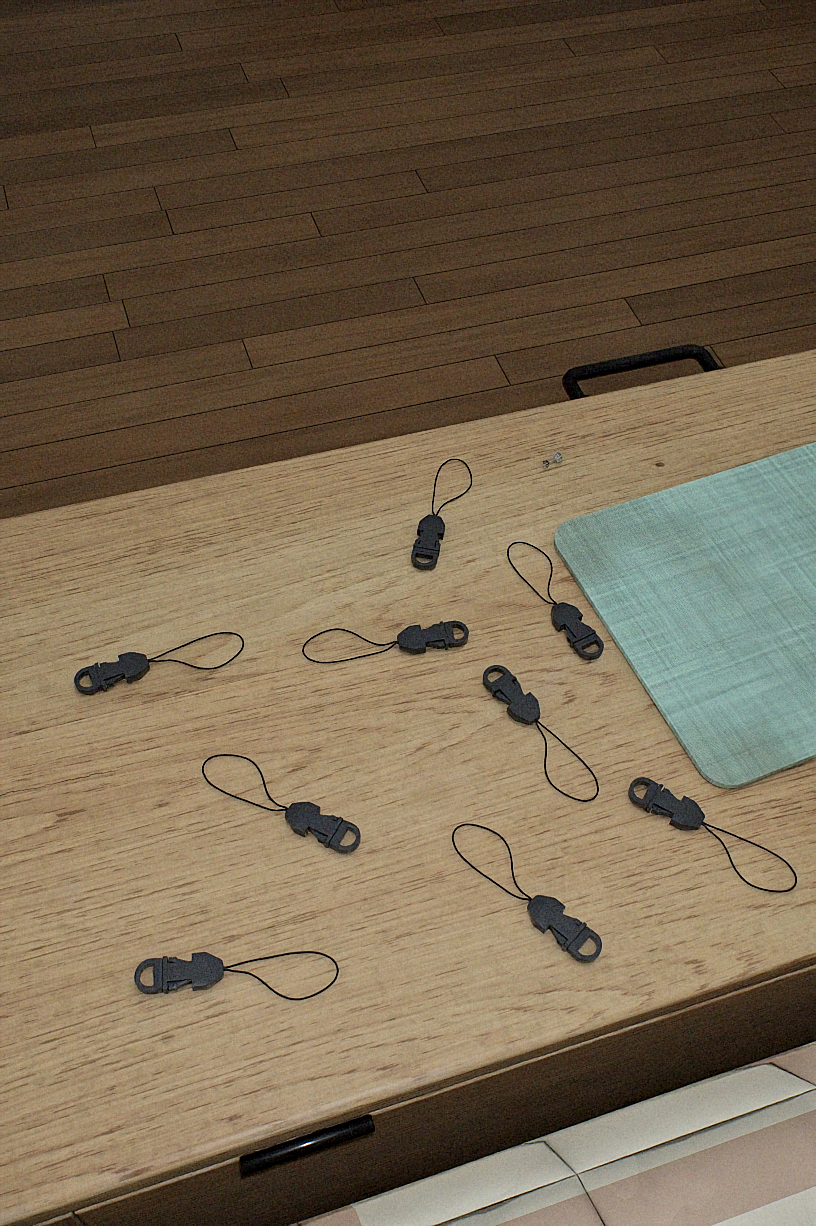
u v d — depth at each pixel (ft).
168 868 1.899
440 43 6.335
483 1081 1.814
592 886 1.906
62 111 5.832
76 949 1.816
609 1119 1.410
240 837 1.935
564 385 2.642
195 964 1.786
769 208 5.561
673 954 1.844
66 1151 1.646
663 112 6.014
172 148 5.680
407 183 5.579
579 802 1.994
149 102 5.906
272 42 6.282
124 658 2.107
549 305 5.091
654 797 1.980
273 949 1.826
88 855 1.907
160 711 2.070
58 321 4.922
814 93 6.170
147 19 6.376
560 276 5.210
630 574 2.269
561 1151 1.351
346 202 5.475
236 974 1.801
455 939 1.846
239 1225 2.065
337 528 2.331
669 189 5.622
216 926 1.845
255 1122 1.677
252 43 6.269
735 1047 2.219
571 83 6.145
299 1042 1.745
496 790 2.002
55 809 1.953
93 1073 1.709
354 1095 1.704
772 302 5.155
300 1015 1.768
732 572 2.280
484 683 2.113
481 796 1.994
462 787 2.003
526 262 5.259
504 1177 1.319
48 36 6.239
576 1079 2.006
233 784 1.991
